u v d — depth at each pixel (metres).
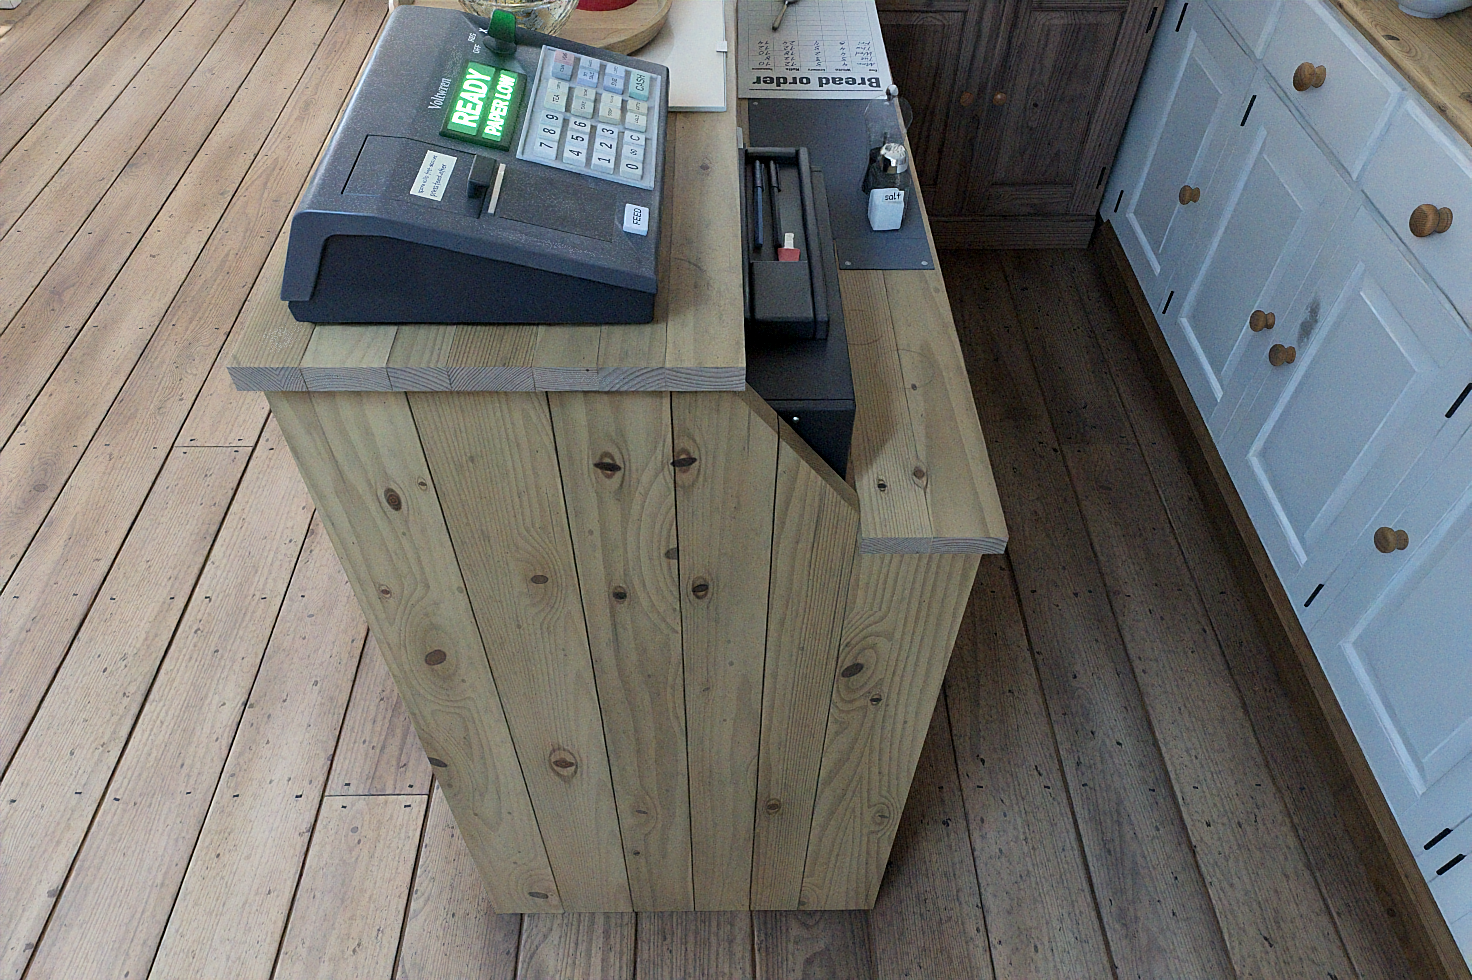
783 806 1.278
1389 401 1.559
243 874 1.576
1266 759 1.732
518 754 1.167
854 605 0.958
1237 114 2.002
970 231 2.674
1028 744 1.735
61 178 2.896
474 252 0.676
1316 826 1.646
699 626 0.981
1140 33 2.293
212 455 2.176
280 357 0.711
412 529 0.867
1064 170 2.545
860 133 1.299
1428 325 1.474
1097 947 1.515
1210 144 2.107
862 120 1.321
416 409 0.763
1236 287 2.005
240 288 2.568
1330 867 1.601
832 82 1.389
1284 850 1.618
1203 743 1.740
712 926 1.528
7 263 2.624
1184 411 2.186
